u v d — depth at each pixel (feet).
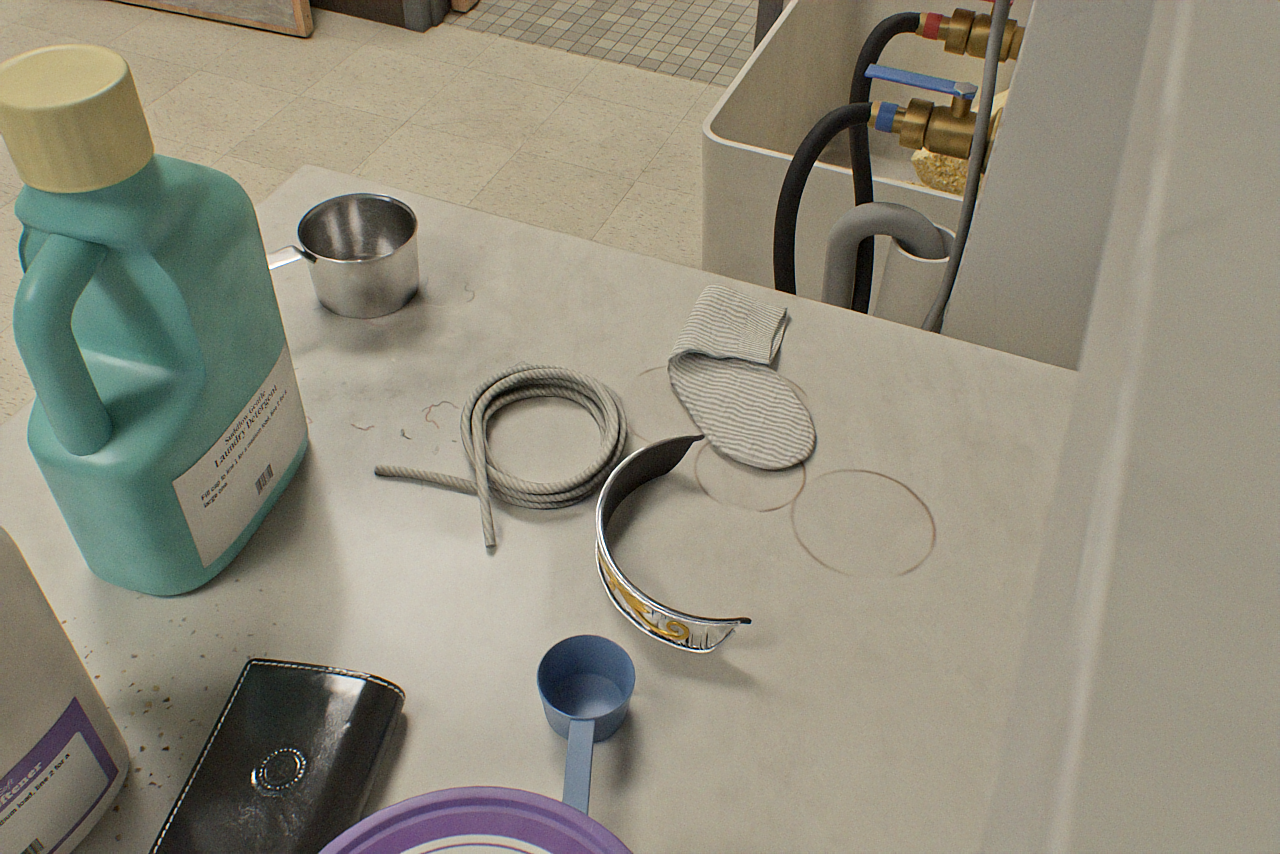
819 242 3.958
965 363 2.530
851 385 2.469
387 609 2.025
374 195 2.634
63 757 1.595
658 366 2.496
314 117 9.251
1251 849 0.204
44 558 2.083
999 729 1.889
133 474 1.798
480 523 2.169
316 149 8.918
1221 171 0.362
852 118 2.719
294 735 1.761
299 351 2.498
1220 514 0.260
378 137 9.065
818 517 2.203
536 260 2.751
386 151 8.925
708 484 2.255
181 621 1.995
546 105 9.484
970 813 1.784
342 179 2.972
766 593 2.072
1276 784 0.213
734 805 1.782
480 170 8.773
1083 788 0.211
